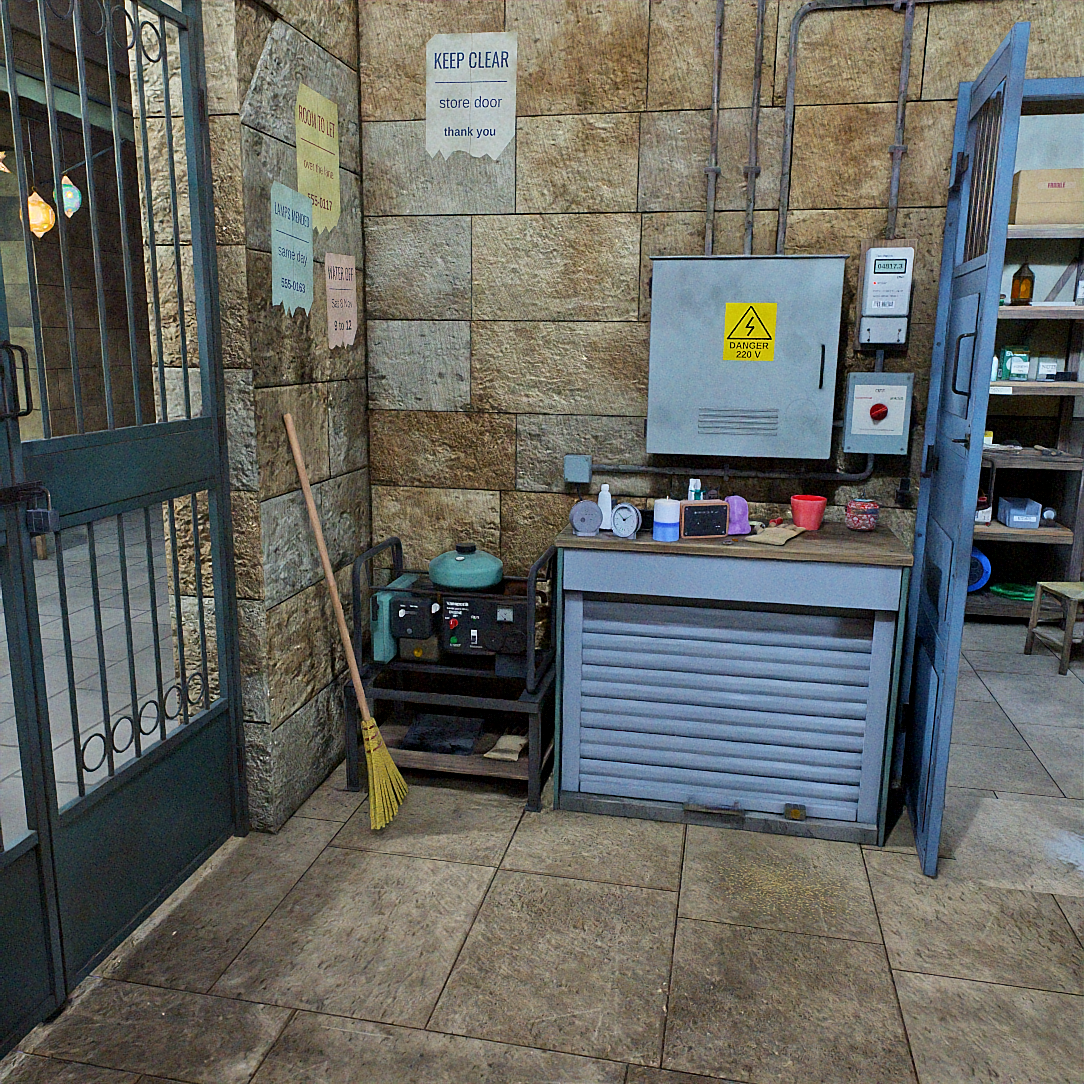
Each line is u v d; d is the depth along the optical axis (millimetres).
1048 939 2361
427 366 3258
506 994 2137
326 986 2157
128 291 2153
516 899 2500
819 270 2781
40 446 1893
